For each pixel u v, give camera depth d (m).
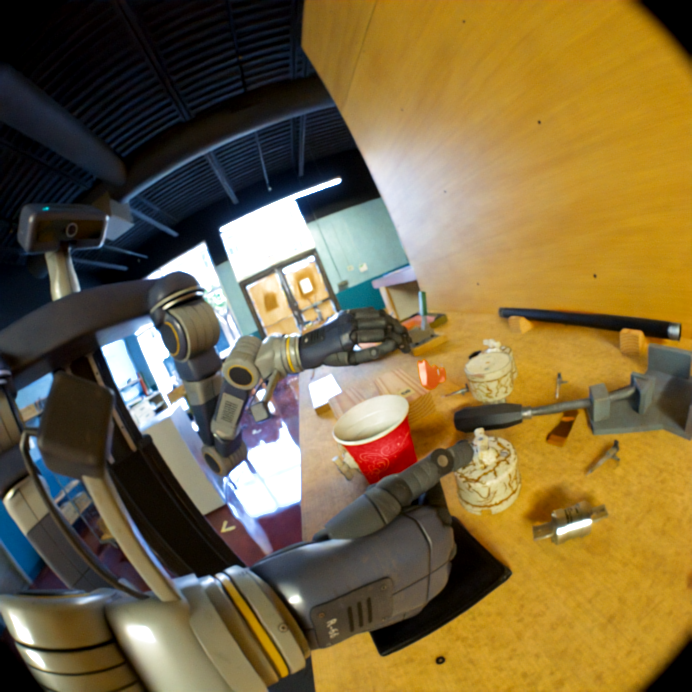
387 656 0.116
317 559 0.096
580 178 0.293
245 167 4.670
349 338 0.370
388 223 6.098
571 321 0.393
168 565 0.400
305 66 2.150
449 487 0.265
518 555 0.151
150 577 0.055
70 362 0.355
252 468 2.403
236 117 2.109
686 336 0.184
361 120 0.894
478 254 0.695
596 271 0.350
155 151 1.978
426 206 0.828
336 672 0.111
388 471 0.245
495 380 0.319
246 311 5.887
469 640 0.105
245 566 0.559
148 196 3.732
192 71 1.781
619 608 0.054
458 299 0.908
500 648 0.088
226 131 2.189
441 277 0.958
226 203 5.445
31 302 2.528
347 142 5.322
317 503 0.330
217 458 0.543
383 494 0.130
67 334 0.271
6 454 0.130
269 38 1.768
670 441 0.121
